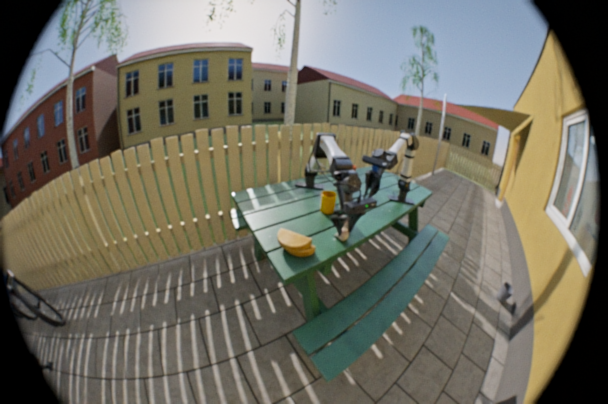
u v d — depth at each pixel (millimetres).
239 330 955
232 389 602
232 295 1196
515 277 841
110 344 494
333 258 646
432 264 919
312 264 596
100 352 382
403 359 729
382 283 838
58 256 487
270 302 1179
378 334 589
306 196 1060
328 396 602
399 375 640
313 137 1732
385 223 828
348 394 600
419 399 449
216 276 1335
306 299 769
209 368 684
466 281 1159
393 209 958
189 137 1112
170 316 919
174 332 823
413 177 3725
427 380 541
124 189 922
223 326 960
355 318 673
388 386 595
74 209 617
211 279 1301
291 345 900
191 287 1191
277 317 1074
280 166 1679
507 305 694
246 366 746
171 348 715
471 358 513
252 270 1440
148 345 661
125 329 668
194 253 1534
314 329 635
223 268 1422
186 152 1143
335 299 1214
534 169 906
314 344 574
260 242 687
